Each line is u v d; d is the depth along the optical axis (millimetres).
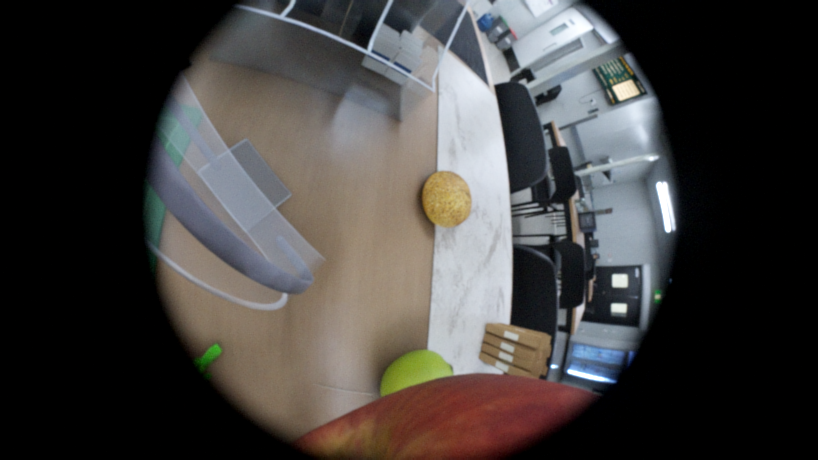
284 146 127
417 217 198
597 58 949
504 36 3180
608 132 2213
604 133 2271
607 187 4223
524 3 2463
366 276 153
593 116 2034
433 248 205
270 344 97
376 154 179
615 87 1643
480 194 281
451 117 269
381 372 142
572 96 2328
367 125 177
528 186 450
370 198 167
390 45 154
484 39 3002
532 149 492
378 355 144
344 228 148
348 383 122
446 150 245
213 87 91
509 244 320
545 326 349
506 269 301
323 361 116
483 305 246
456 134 268
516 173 498
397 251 176
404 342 163
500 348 208
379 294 157
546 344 178
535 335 200
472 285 236
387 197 179
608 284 3734
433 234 208
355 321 139
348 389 120
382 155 183
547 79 1357
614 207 3975
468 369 209
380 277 161
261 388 82
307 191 135
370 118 181
